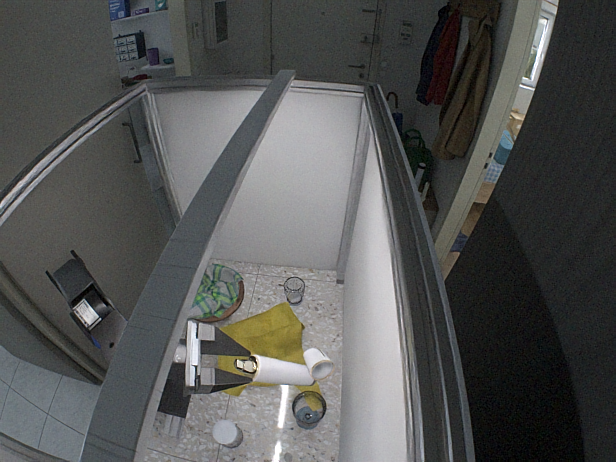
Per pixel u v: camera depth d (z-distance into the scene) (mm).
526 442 219
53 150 385
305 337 918
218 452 643
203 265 227
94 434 119
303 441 687
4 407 1013
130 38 2184
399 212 299
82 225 1063
